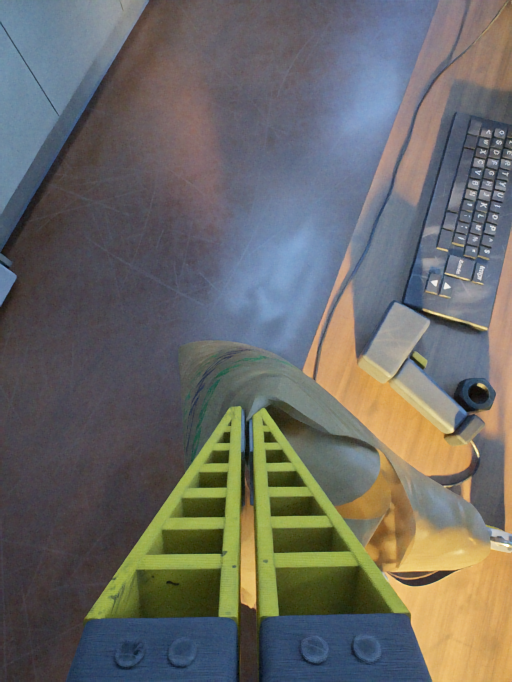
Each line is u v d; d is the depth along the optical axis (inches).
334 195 60.56
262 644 2.76
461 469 22.43
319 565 3.33
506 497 21.97
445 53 29.60
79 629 47.64
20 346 56.85
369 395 23.68
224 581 3.16
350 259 25.86
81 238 60.69
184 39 69.50
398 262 25.66
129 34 70.36
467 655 20.22
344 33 68.24
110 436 53.16
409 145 27.77
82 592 48.63
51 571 49.37
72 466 52.41
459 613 20.70
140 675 2.53
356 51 67.16
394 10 69.01
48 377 55.54
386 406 23.47
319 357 24.22
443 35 30.03
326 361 24.29
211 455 4.97
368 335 24.57
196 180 62.29
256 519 3.84
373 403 23.55
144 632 2.77
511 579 20.97
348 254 25.95
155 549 3.61
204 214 60.74
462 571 21.17
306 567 3.32
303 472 4.53
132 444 52.77
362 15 69.05
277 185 61.42
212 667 2.57
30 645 47.44
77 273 59.27
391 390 23.69
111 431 53.32
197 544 3.78
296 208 60.29
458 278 24.55
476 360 23.90
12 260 60.30
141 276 58.68
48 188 63.18
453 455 22.63
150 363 55.38
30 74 52.21
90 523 50.56
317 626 2.81
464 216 25.43
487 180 25.99
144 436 52.96
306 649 2.65
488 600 20.78
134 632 2.77
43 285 59.04
